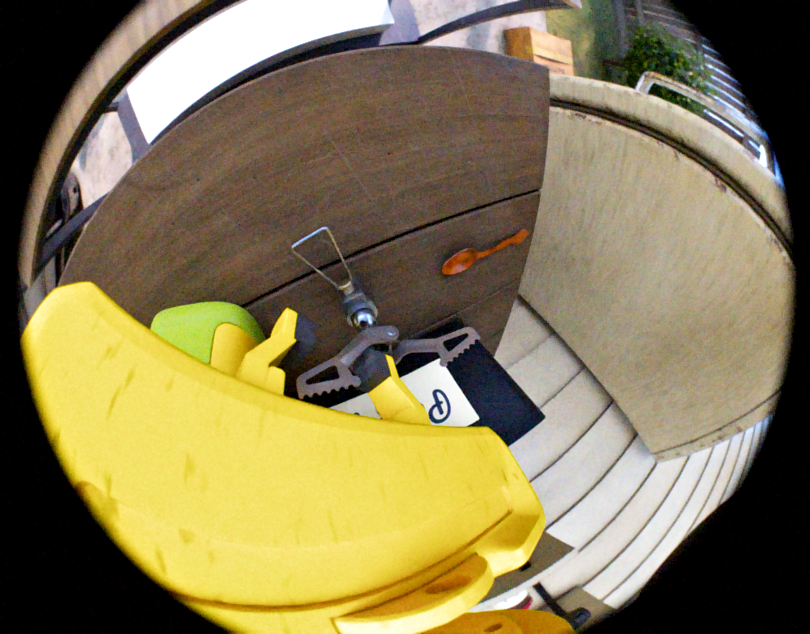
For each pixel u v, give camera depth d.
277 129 0.078
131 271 0.067
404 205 0.137
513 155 0.143
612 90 0.147
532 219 0.202
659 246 0.199
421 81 0.088
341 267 0.147
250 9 0.151
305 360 0.191
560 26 0.498
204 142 0.062
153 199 0.060
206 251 0.095
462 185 0.144
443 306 0.228
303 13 0.237
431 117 0.105
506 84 0.100
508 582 0.096
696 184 0.096
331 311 0.167
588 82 0.175
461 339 0.230
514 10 0.175
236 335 0.112
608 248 0.308
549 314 0.547
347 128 0.093
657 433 0.207
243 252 0.108
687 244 0.144
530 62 0.090
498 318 0.315
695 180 0.095
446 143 0.119
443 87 0.093
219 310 0.112
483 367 0.202
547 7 0.121
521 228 0.203
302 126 0.083
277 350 0.065
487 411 0.170
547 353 0.562
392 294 0.184
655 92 0.433
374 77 0.079
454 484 0.058
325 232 0.126
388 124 0.099
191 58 0.168
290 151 0.088
